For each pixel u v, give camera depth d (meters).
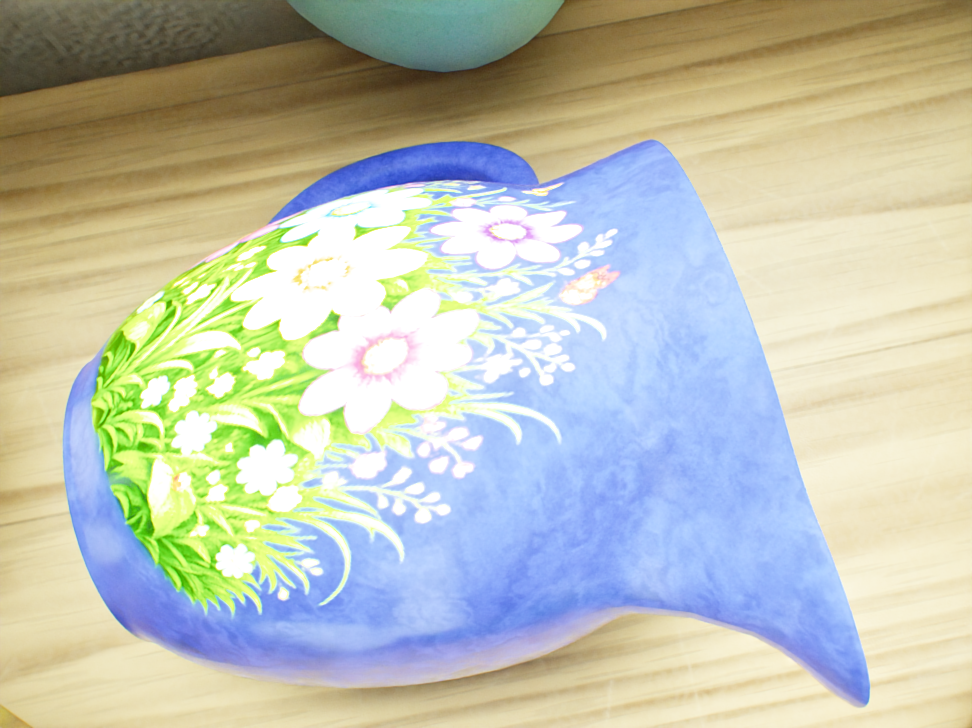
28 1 0.277
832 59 0.266
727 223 0.259
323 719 0.239
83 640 0.242
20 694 0.240
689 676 0.240
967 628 0.242
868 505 0.247
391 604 0.157
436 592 0.156
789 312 0.255
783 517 0.153
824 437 0.250
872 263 0.257
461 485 0.150
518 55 0.266
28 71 0.313
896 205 0.260
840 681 0.151
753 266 0.257
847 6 0.269
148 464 0.159
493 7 0.223
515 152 0.262
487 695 0.240
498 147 0.246
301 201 0.245
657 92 0.265
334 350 0.153
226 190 0.260
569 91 0.265
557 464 0.153
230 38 0.318
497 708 0.239
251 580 0.157
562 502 0.154
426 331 0.153
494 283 0.157
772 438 0.152
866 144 0.262
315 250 0.166
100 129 0.263
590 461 0.154
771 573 0.155
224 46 0.322
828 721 0.238
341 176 0.249
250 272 0.167
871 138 0.263
